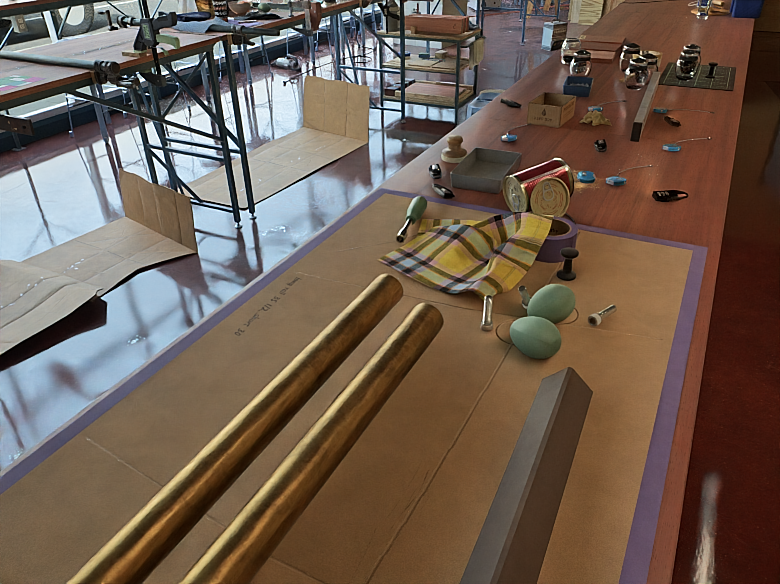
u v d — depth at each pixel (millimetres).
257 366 904
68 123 5461
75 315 2996
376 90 6374
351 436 713
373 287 952
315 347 827
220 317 1012
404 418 808
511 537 618
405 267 1130
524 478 685
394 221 1299
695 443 2225
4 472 746
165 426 805
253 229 3740
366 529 668
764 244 3457
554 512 676
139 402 844
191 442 780
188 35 3278
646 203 1351
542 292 958
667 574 618
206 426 803
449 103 5308
